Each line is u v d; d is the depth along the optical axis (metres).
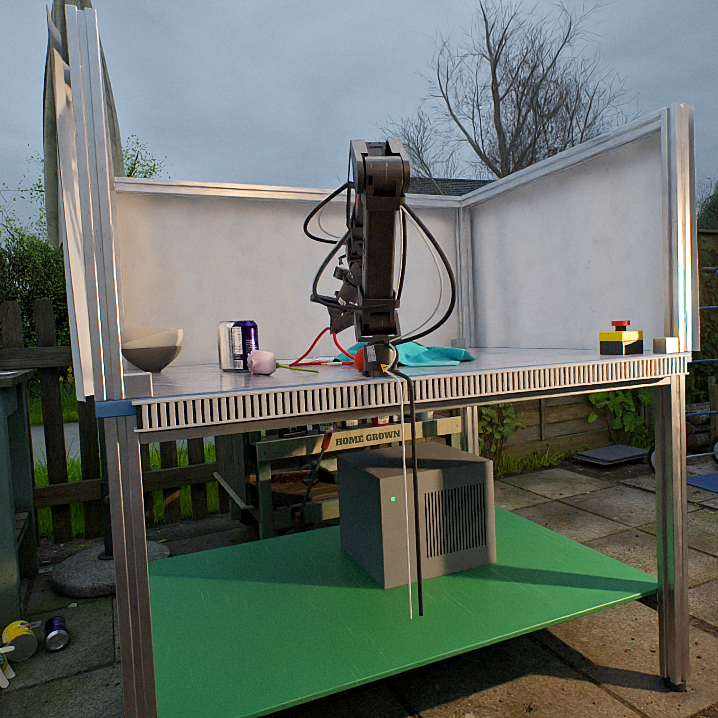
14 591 1.720
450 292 2.107
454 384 1.004
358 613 1.290
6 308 2.250
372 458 1.604
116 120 2.089
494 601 1.316
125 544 0.838
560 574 1.440
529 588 1.372
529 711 1.276
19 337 2.272
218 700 1.006
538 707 1.288
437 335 2.085
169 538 2.493
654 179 1.361
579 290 1.606
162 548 2.218
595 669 1.419
